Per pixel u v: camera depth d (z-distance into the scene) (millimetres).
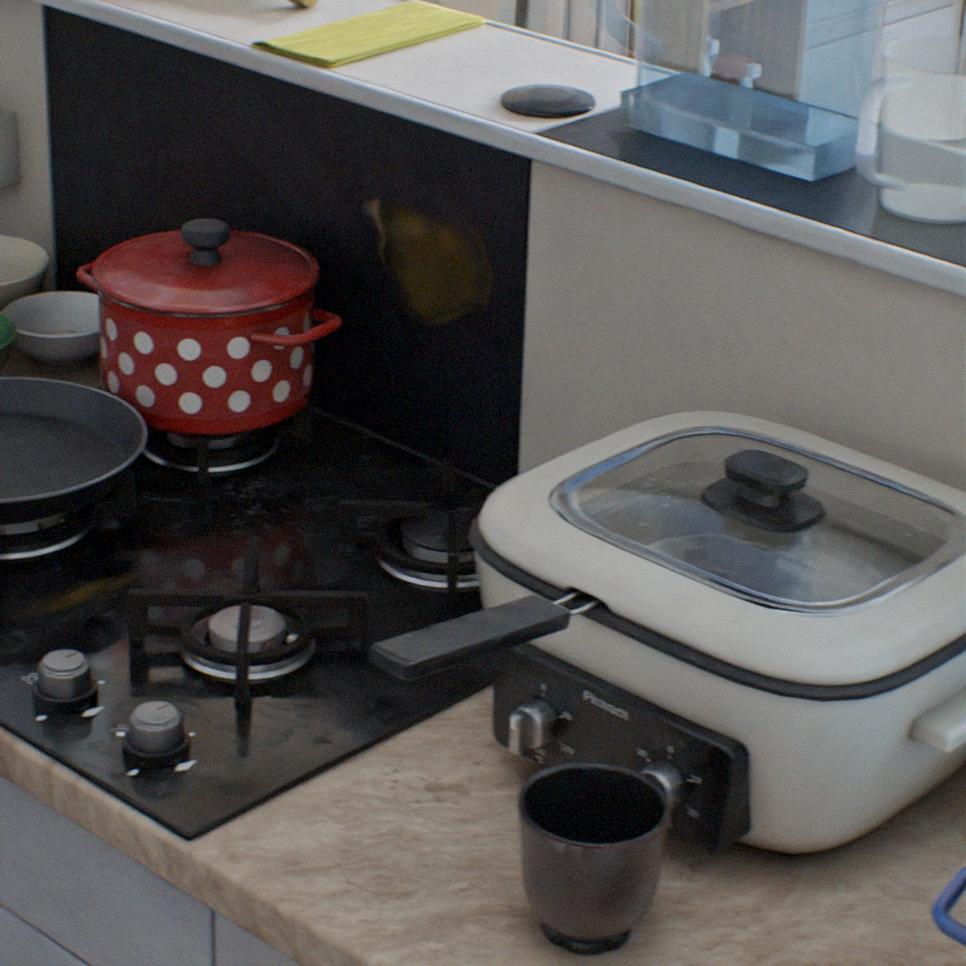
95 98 2240
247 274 1983
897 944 1477
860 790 1502
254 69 2056
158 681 1717
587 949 1454
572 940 1456
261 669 1730
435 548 1866
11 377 2002
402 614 1816
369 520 1954
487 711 1707
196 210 2188
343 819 1580
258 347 1960
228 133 2126
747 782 1496
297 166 2077
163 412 1974
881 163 1839
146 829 1570
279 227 2117
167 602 1746
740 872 1540
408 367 2058
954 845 1575
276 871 1525
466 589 1854
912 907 1512
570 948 1456
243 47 2063
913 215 1735
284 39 2072
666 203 1808
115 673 1725
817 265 1730
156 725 1611
